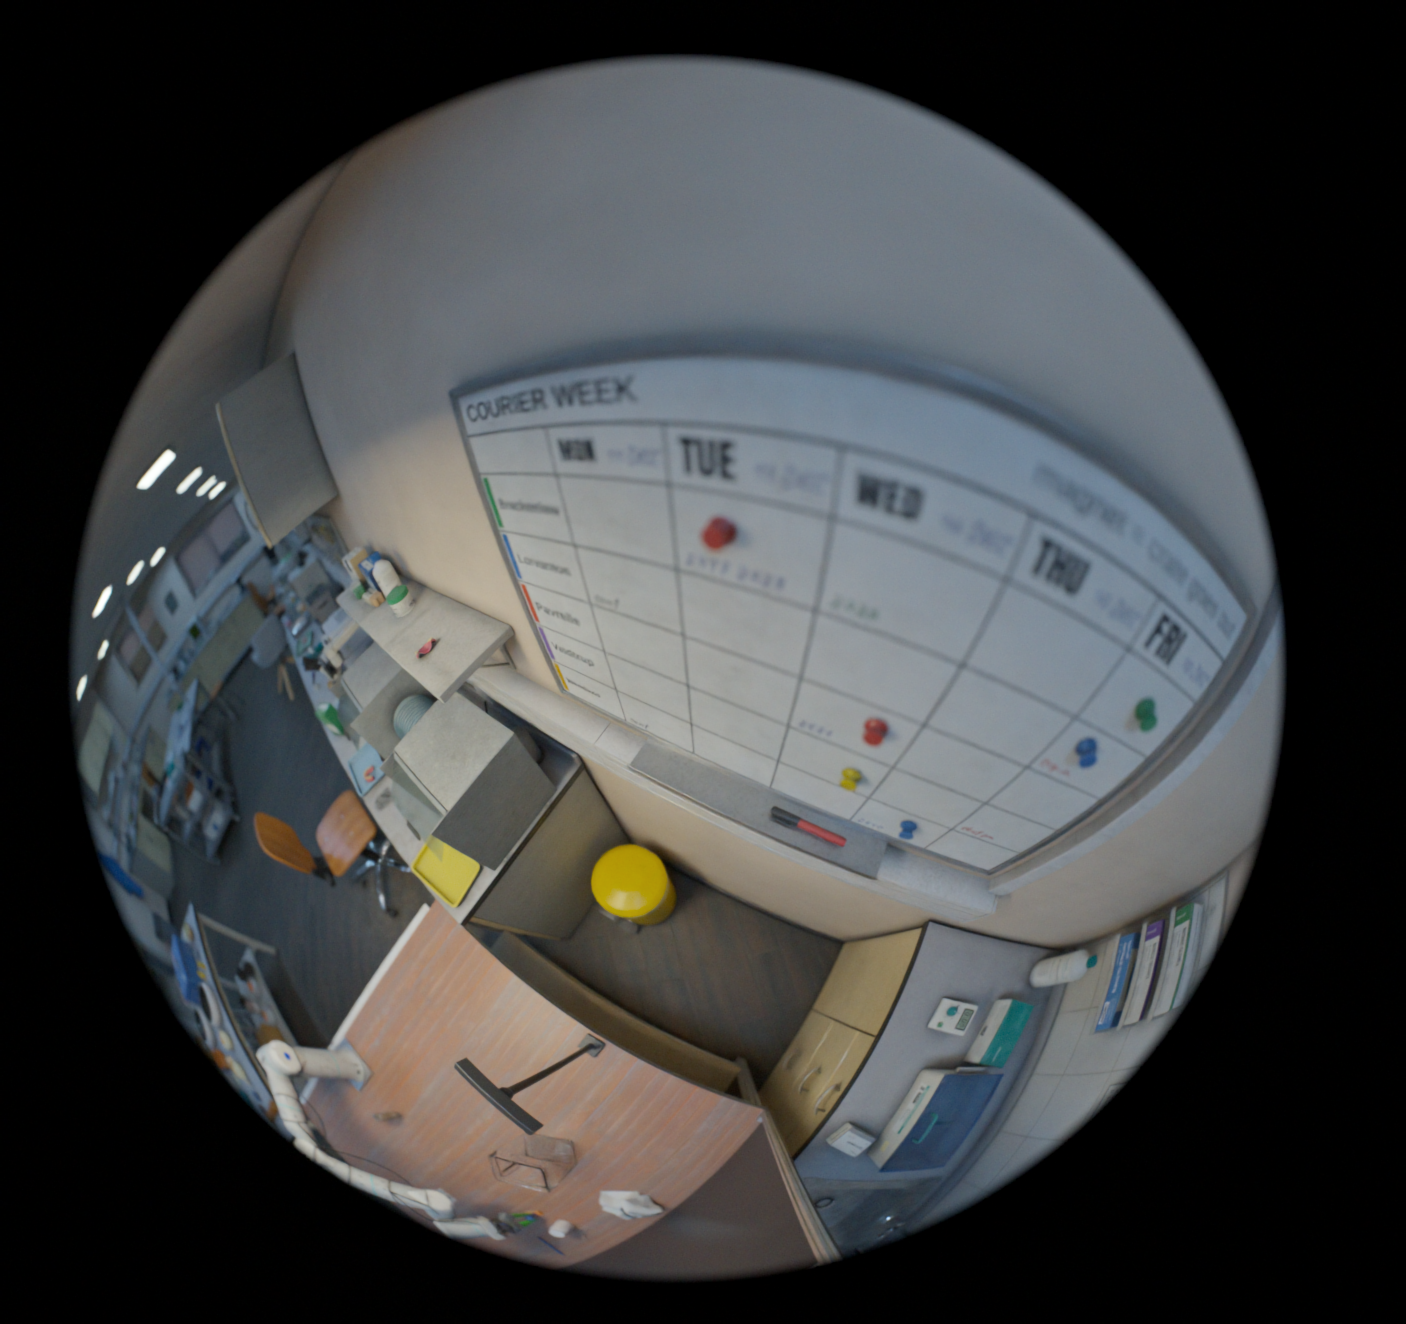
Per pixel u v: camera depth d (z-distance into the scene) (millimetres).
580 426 308
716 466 278
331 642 1020
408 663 684
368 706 928
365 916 1424
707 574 365
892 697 340
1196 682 89
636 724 693
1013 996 454
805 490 254
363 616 838
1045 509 152
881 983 745
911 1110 297
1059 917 409
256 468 529
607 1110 531
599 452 322
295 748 2259
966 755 328
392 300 253
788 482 257
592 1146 423
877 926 944
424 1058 559
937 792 390
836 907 968
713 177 96
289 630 1923
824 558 286
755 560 324
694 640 444
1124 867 236
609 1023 1043
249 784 1959
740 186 98
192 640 2377
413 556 800
